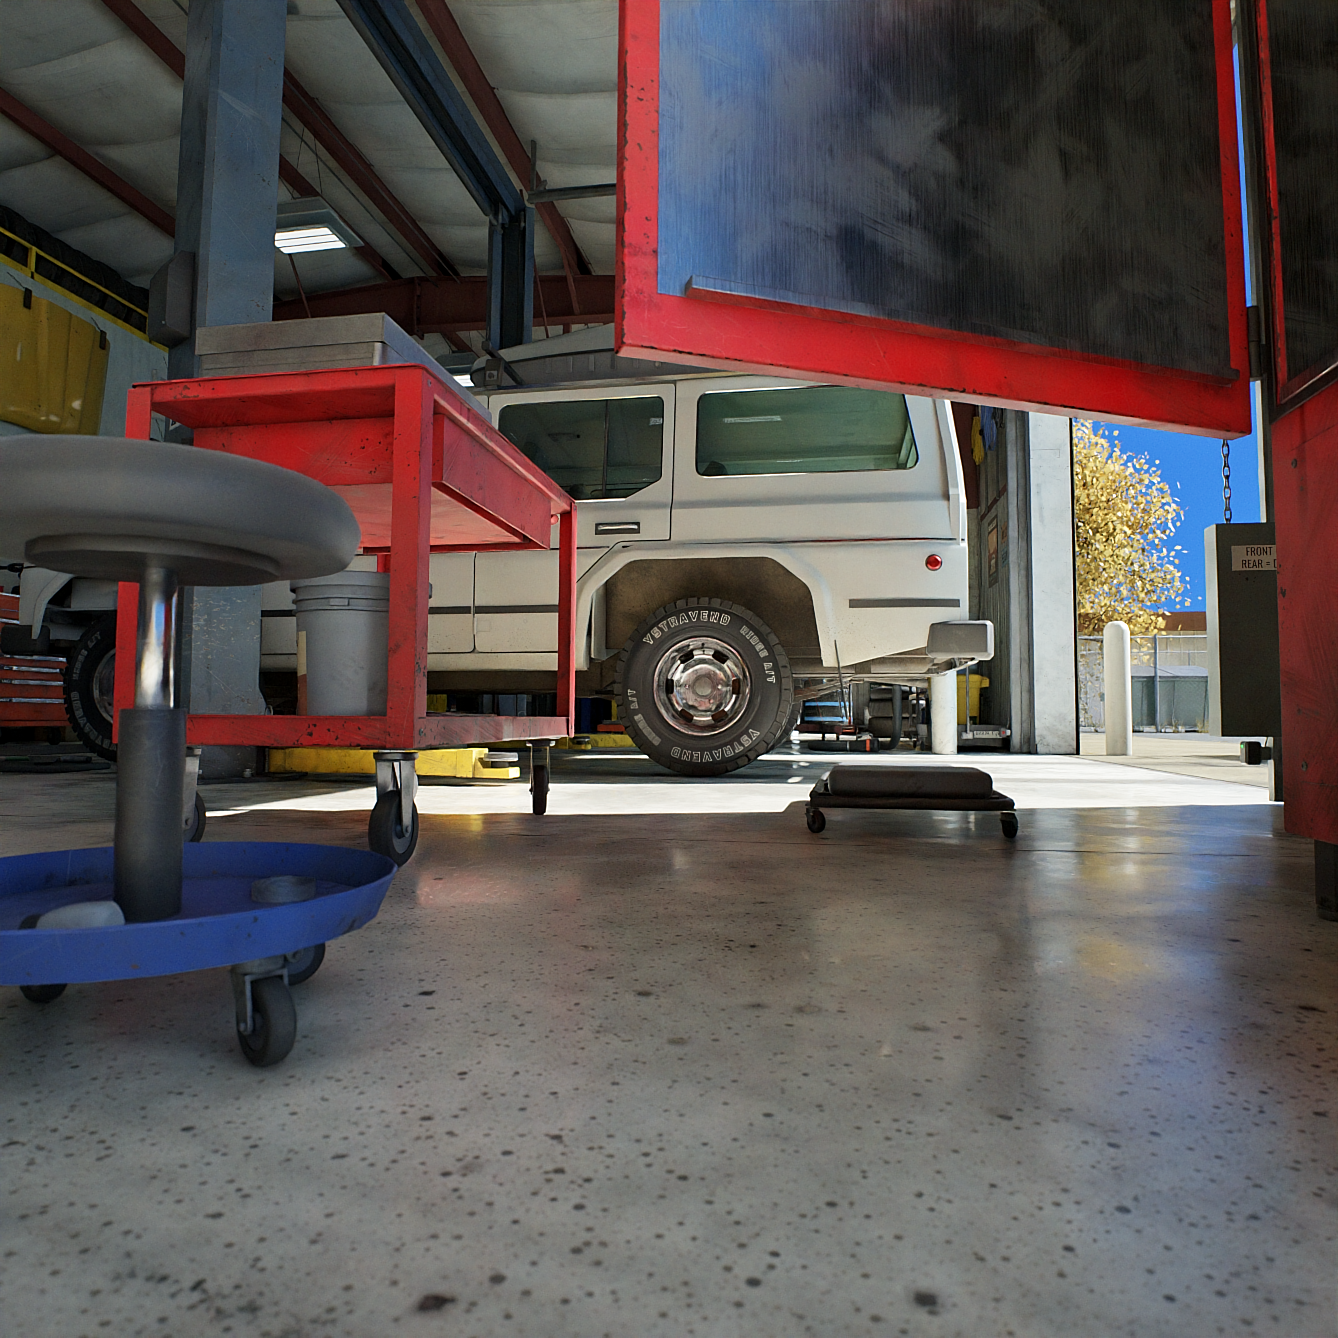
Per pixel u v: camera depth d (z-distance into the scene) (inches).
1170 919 42.94
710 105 37.80
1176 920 42.72
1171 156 45.77
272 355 58.66
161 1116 21.12
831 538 141.47
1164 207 45.42
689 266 37.12
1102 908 45.49
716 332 37.40
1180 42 46.45
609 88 257.31
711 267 37.43
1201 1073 24.11
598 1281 15.12
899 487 141.77
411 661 53.97
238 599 128.90
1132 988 31.88
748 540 143.68
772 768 170.68
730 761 143.35
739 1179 18.58
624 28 37.01
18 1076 23.24
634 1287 14.97
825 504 142.35
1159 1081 23.60
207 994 30.50
